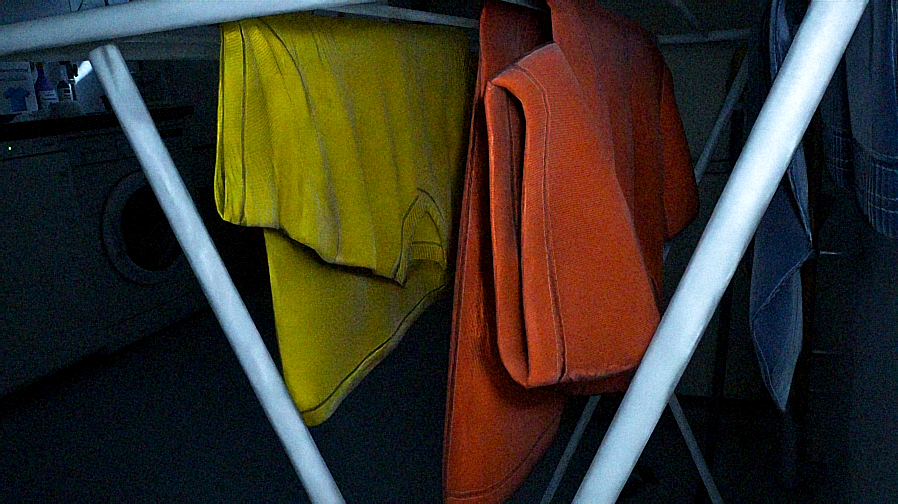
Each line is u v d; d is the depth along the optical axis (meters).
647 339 0.337
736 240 0.238
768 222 0.351
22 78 2.623
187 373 2.386
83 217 2.453
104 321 2.550
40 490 1.699
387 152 0.456
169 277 2.852
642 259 0.341
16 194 2.179
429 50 0.532
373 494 1.594
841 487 1.137
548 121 0.275
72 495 1.668
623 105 0.473
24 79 2.632
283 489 1.640
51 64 2.959
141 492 1.665
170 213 0.353
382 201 0.459
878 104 0.286
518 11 0.391
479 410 0.417
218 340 2.693
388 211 0.461
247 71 0.331
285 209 0.363
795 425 1.198
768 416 1.701
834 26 0.210
